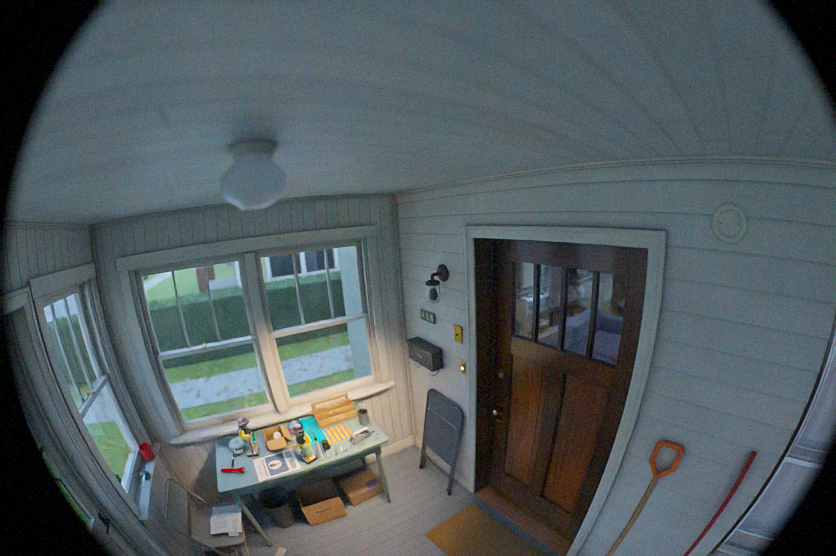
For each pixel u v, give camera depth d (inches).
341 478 85.91
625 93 14.93
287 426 73.25
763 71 6.73
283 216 71.51
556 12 8.17
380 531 64.75
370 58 12.07
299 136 23.21
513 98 18.06
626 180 36.64
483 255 66.82
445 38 10.71
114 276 45.92
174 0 4.38
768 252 21.51
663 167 31.75
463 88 16.53
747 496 20.05
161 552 26.14
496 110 20.64
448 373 80.76
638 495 37.00
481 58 12.62
